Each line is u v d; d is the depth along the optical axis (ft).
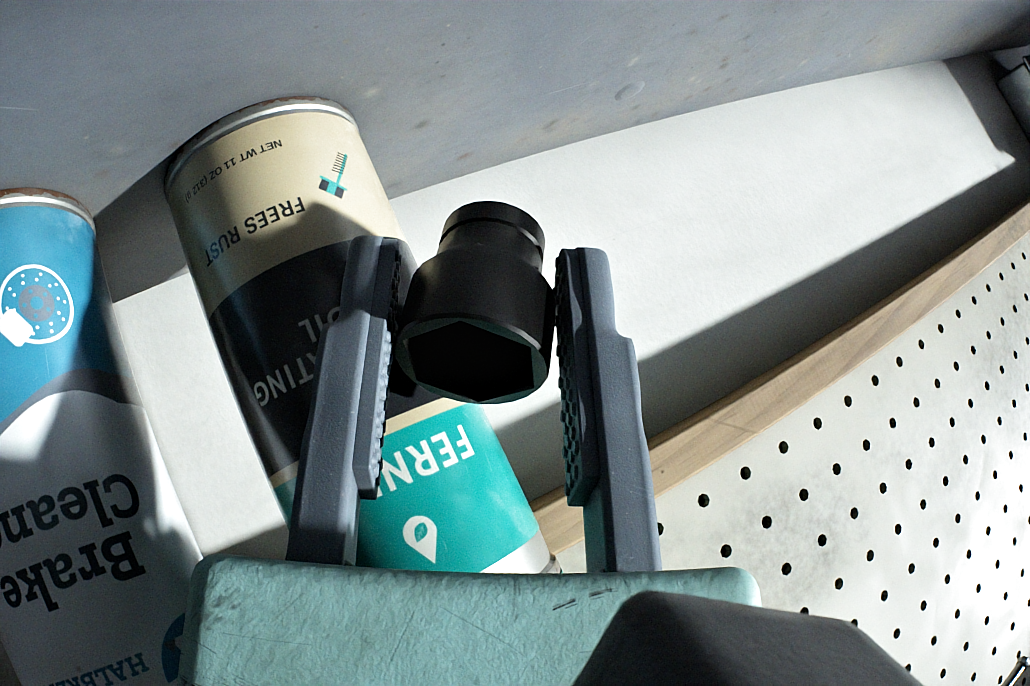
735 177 1.150
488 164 0.947
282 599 0.274
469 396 0.504
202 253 0.546
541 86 0.778
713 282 1.072
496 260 0.452
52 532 0.388
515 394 0.490
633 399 0.416
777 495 0.905
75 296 0.480
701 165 1.136
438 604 0.281
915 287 1.077
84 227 0.530
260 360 0.518
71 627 0.371
